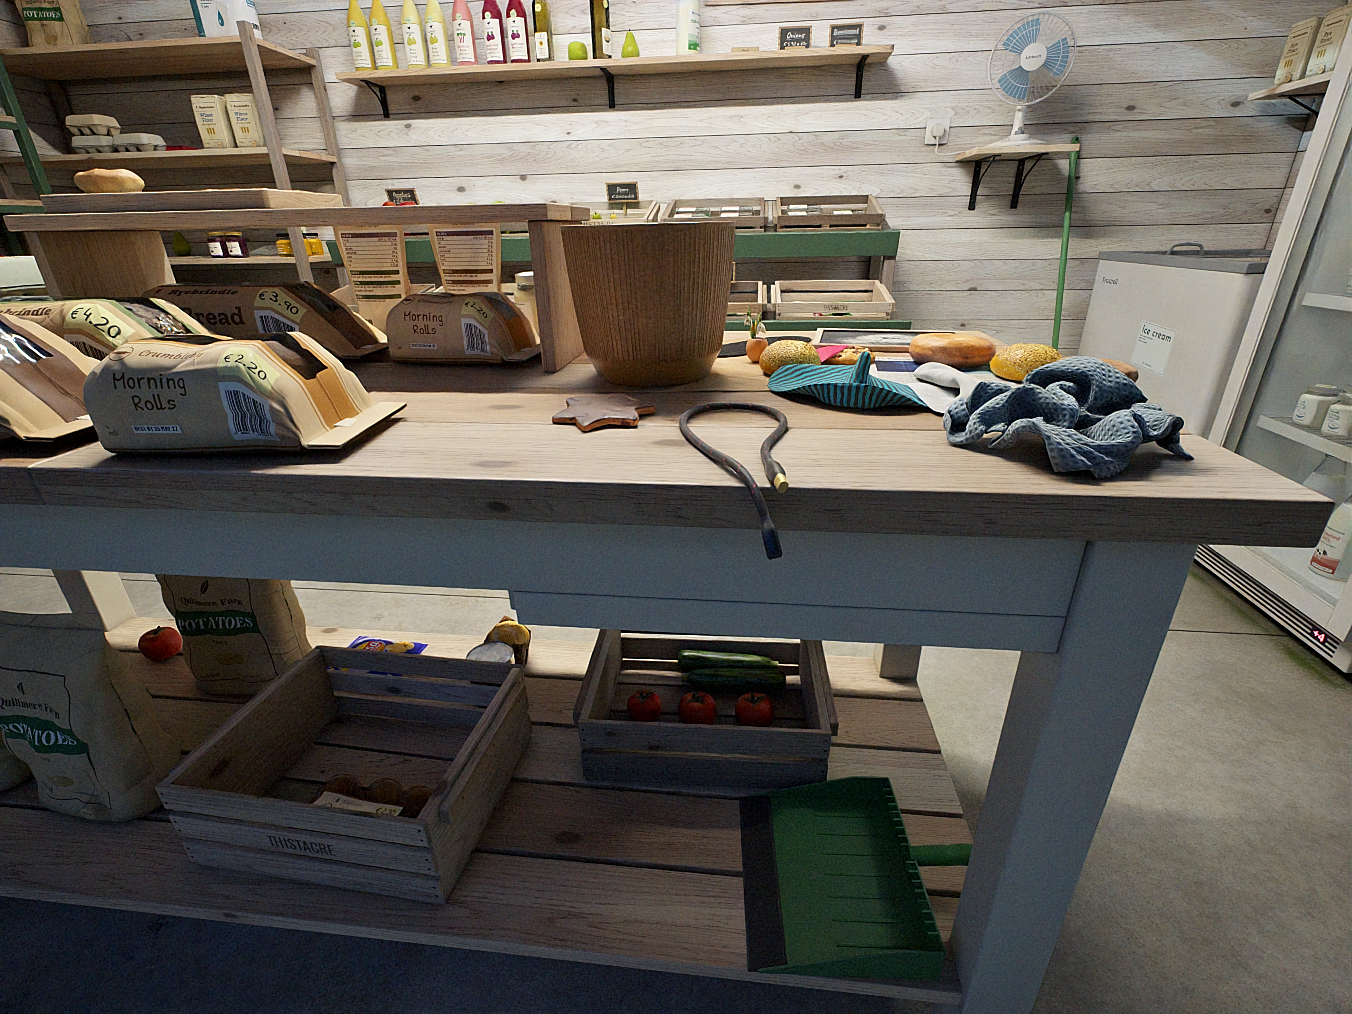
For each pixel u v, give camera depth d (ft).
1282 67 6.989
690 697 3.483
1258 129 7.569
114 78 8.706
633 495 1.453
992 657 5.070
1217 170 7.780
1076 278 8.439
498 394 2.243
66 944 3.138
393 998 2.890
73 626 2.767
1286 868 3.387
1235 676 4.808
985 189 8.143
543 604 1.805
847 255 7.538
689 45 7.458
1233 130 7.601
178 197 2.489
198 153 7.768
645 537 1.678
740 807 3.043
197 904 2.653
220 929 3.192
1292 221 5.113
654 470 1.511
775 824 2.939
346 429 1.717
